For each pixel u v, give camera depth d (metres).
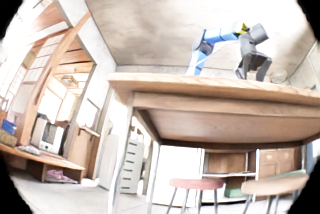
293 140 0.744
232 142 0.852
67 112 5.044
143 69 3.226
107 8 2.000
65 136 2.111
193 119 0.564
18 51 2.081
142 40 2.622
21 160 1.005
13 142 0.756
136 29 2.393
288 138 0.700
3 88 1.646
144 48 2.810
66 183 1.390
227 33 0.528
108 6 1.963
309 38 1.486
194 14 1.963
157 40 2.580
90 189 1.553
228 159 2.176
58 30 1.934
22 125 1.123
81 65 3.541
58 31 1.872
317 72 1.541
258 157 1.674
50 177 1.221
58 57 1.603
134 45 2.762
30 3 0.885
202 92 0.381
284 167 1.562
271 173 1.585
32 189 0.690
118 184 0.317
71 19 1.676
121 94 0.458
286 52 2.035
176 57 2.921
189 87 0.369
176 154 1.733
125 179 1.988
